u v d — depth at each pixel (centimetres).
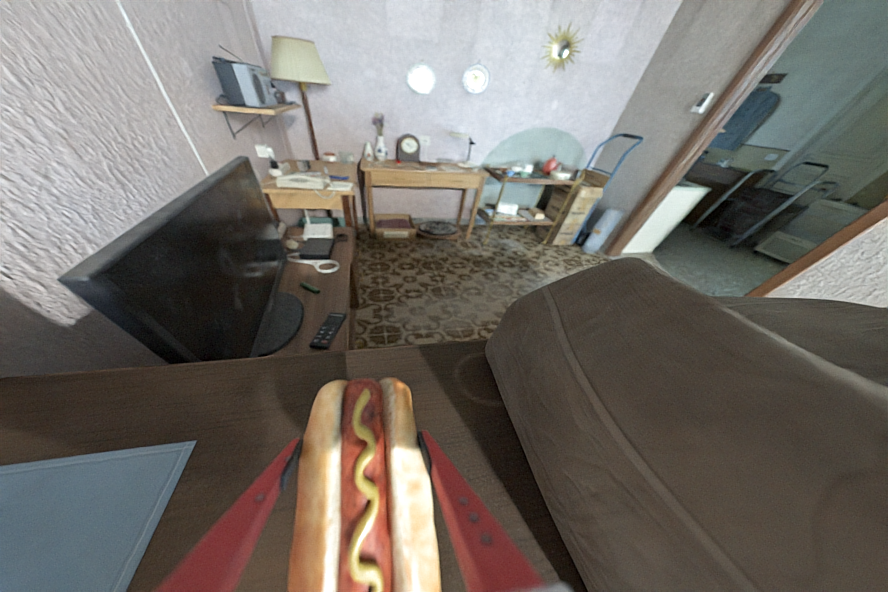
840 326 28.7
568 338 20.5
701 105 175.9
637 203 225.7
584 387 17.5
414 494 13.7
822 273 135.0
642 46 200.1
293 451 14.1
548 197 286.6
